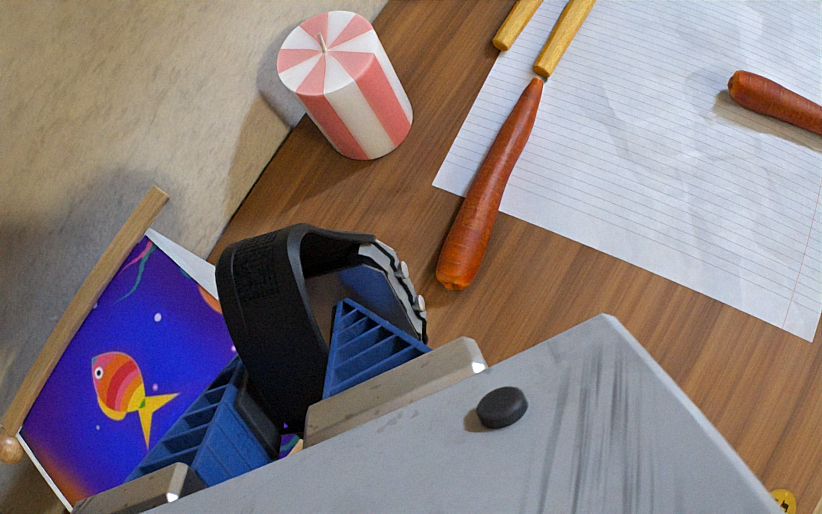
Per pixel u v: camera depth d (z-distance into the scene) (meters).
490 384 0.078
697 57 0.433
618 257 0.408
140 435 0.281
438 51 0.488
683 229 0.402
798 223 0.381
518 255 0.426
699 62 0.431
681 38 0.440
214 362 0.282
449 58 0.484
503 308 0.419
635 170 0.422
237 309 0.134
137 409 0.285
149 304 0.300
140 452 0.278
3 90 0.266
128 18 0.316
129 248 0.309
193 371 0.284
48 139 0.310
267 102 0.464
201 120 0.414
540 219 0.429
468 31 0.487
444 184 0.454
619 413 0.062
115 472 0.278
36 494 0.425
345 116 0.410
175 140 0.402
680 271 0.395
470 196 0.423
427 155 0.464
